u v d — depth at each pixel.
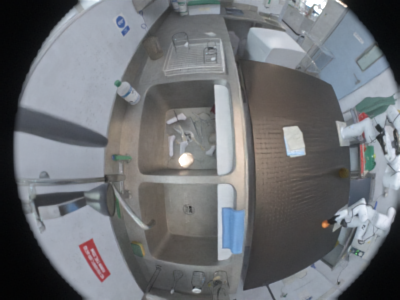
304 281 0.410
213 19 0.662
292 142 0.523
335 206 0.469
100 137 0.079
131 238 0.423
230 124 0.555
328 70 0.993
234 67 0.552
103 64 0.293
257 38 0.699
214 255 0.493
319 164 0.520
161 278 0.381
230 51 0.575
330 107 0.579
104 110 0.379
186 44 0.490
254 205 0.517
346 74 0.653
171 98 0.699
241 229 0.429
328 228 0.443
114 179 0.364
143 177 0.474
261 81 0.594
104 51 0.262
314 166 0.519
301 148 0.516
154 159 0.658
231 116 0.539
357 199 0.500
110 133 0.421
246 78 0.596
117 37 0.295
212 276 0.393
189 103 0.779
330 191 0.491
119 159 0.394
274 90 0.587
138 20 0.370
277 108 0.568
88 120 0.291
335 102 0.589
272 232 0.472
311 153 0.531
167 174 0.519
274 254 0.445
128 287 0.198
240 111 0.513
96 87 0.299
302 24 1.374
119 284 0.164
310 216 0.475
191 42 0.593
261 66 0.614
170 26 0.652
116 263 0.250
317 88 0.601
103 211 0.114
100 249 0.213
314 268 0.487
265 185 0.512
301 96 0.584
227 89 0.584
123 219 0.432
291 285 0.456
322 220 0.461
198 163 0.782
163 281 0.375
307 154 0.530
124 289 0.162
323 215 0.467
